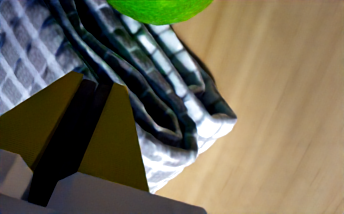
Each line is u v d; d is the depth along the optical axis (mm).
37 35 219
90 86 78
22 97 235
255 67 235
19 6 224
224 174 263
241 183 258
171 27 258
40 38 218
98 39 237
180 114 224
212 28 244
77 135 66
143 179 58
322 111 220
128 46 232
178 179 283
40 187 59
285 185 242
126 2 203
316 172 230
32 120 65
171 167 214
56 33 214
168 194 291
